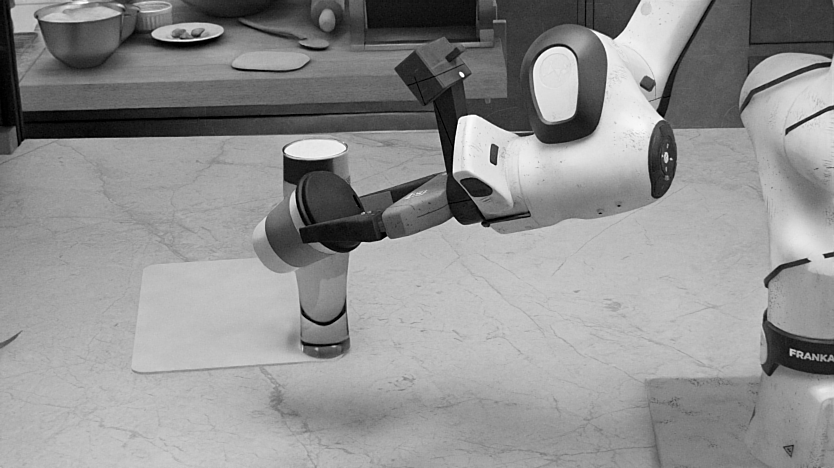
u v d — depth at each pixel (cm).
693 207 241.0
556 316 207.2
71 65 317.5
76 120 315.5
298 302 212.6
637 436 178.0
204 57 322.9
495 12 340.4
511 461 173.8
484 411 184.3
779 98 161.4
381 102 313.6
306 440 179.3
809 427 165.3
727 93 511.7
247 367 196.2
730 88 511.1
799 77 161.0
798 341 164.0
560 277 218.6
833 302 161.8
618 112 155.7
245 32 339.8
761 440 170.2
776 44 506.4
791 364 165.2
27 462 176.6
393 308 210.9
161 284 219.4
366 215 164.1
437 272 221.4
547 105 156.9
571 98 155.8
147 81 308.5
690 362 194.1
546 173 157.9
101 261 228.4
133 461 176.1
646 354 196.5
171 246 232.8
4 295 218.4
